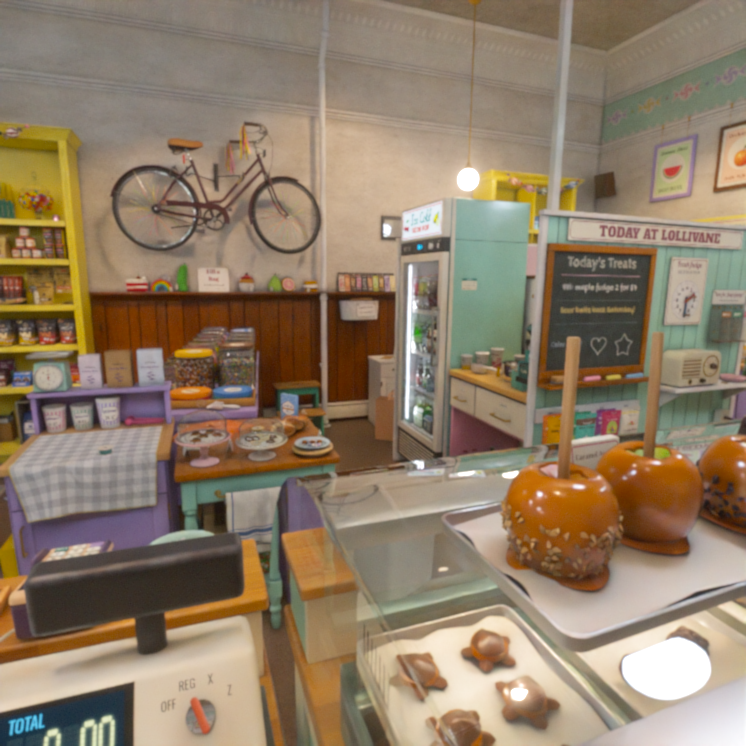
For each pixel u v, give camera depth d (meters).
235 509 1.864
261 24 4.233
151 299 4.339
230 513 1.857
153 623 0.432
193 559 0.429
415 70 4.808
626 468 0.357
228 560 0.439
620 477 0.358
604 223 2.300
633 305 2.455
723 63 4.349
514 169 5.401
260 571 0.717
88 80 3.894
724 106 4.343
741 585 0.297
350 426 4.997
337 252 4.887
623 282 2.405
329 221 4.803
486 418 2.867
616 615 0.286
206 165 4.335
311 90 4.523
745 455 0.375
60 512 1.748
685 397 2.730
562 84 3.019
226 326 4.627
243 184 4.470
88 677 0.401
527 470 0.335
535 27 4.633
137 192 3.959
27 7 3.686
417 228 3.429
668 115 4.891
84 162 4.014
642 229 2.386
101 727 0.375
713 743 0.210
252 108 4.374
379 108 4.769
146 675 0.403
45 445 1.979
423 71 4.838
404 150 4.932
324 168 4.514
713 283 2.644
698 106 4.594
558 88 3.035
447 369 3.267
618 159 5.502
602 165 5.722
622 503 0.356
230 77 4.271
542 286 2.249
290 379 4.936
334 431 4.826
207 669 0.416
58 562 0.412
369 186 4.876
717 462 0.388
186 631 0.479
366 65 4.651
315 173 4.673
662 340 0.352
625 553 0.353
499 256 3.248
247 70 4.308
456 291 3.185
